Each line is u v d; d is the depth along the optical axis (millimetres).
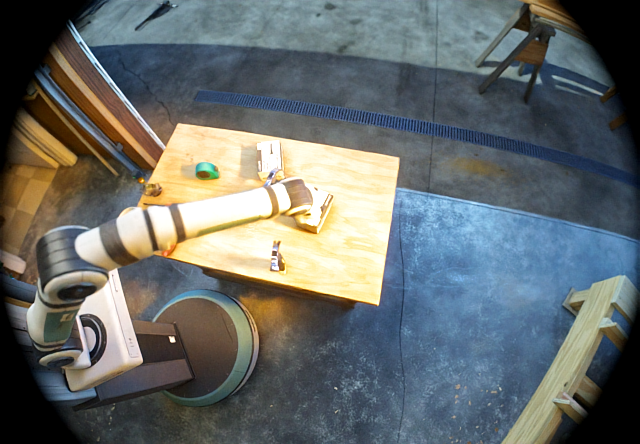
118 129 1635
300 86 2349
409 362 1566
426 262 1774
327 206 917
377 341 1613
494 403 1461
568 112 2216
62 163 2100
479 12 2747
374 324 1648
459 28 2628
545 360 1528
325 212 924
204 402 1316
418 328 1632
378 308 1681
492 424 1420
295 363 1582
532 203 1904
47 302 401
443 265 1764
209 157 1076
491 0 2855
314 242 939
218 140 1104
